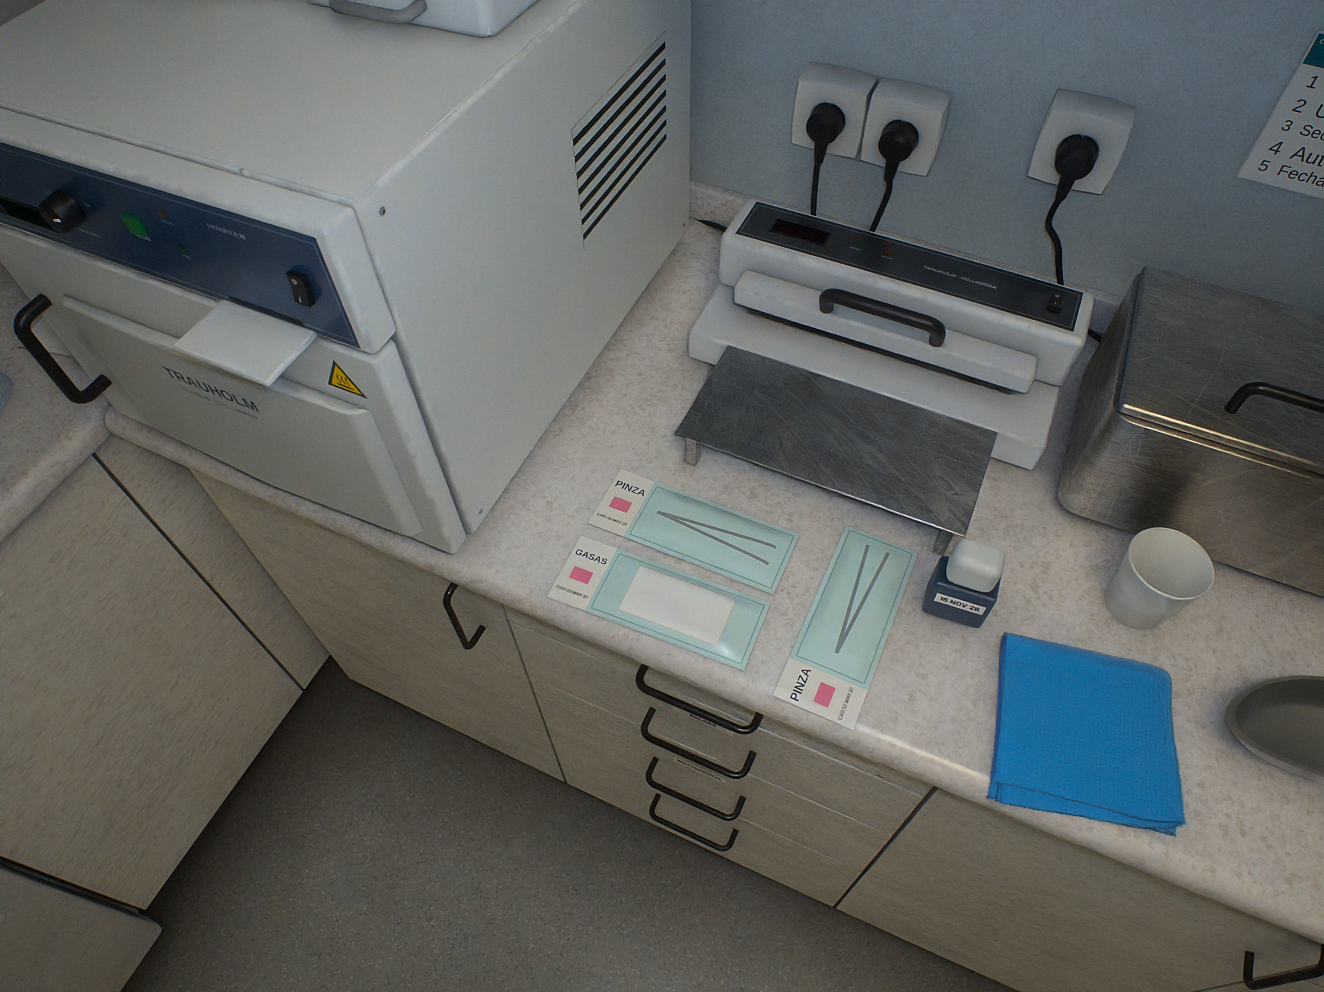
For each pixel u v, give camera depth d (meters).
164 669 1.252
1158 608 0.743
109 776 1.216
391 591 1.103
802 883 1.345
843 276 0.911
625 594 0.811
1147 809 0.680
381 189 0.545
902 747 0.731
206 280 0.619
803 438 0.864
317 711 1.696
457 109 0.592
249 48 0.650
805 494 0.885
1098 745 0.714
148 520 1.133
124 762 1.235
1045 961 1.127
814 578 0.827
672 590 0.812
